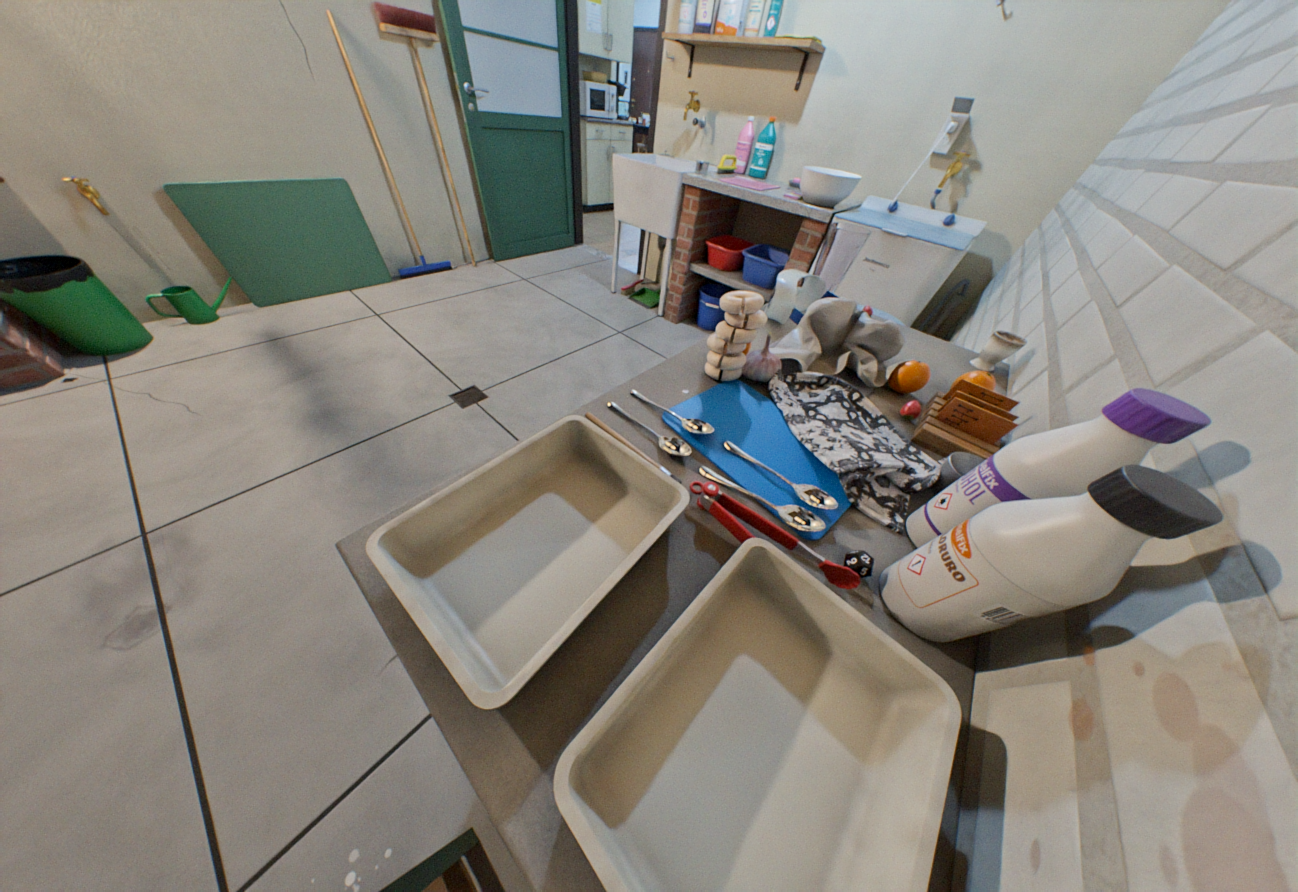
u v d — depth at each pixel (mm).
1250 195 339
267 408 1484
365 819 717
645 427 394
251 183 1772
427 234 2521
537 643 235
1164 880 124
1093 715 176
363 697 853
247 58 1607
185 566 1016
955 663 258
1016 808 178
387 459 1364
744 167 2033
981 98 1404
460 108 2267
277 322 1944
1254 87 493
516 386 1774
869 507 348
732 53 1855
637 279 2988
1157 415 194
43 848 650
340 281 2229
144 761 740
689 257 2120
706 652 242
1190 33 1085
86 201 1512
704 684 229
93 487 1154
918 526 323
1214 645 153
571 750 168
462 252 2766
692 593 273
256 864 664
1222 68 680
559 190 3002
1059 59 1251
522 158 2637
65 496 1123
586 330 2263
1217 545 177
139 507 1125
